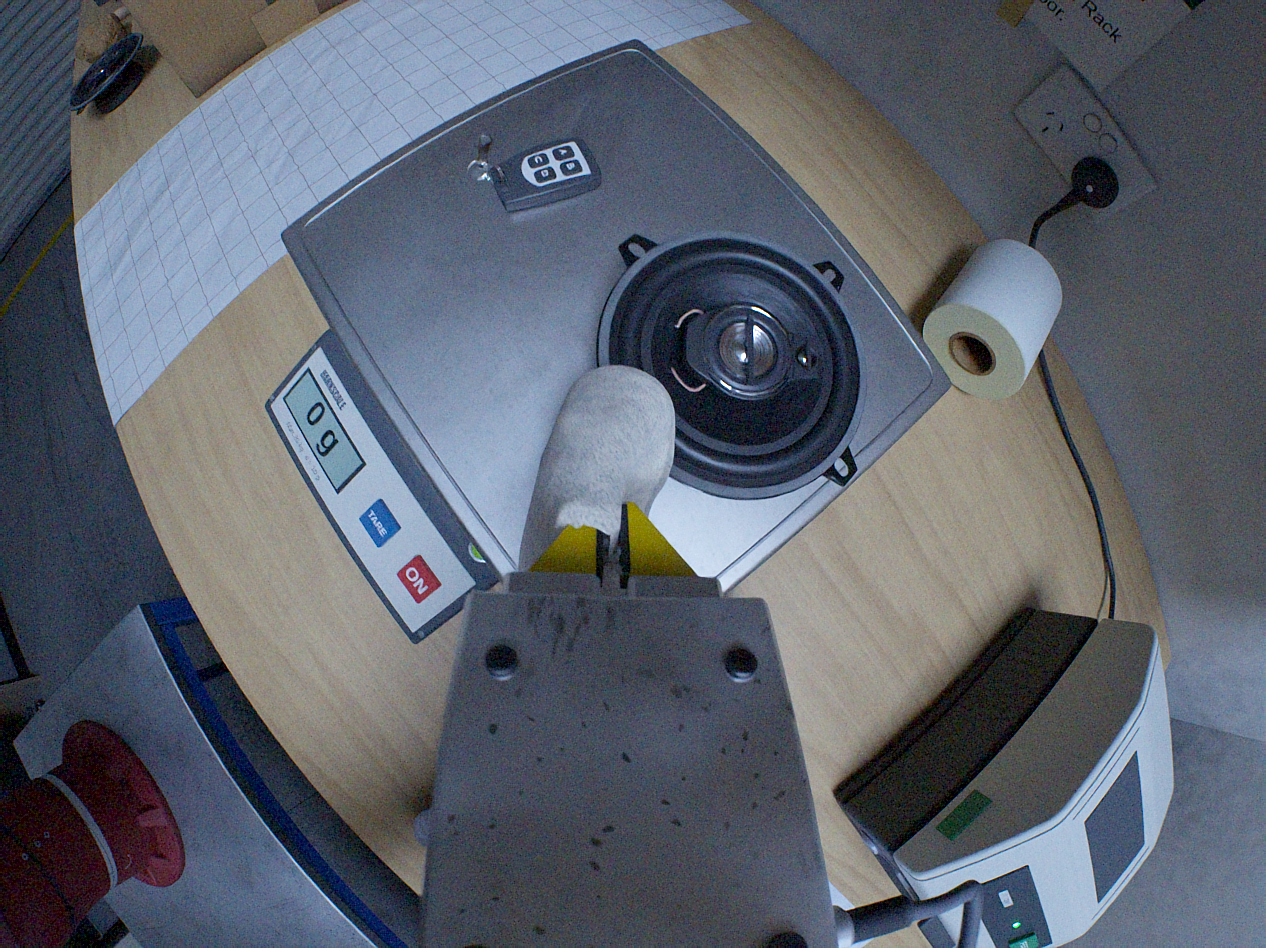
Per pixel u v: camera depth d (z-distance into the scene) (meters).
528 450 0.261
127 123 0.295
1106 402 0.357
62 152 0.959
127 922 0.266
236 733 1.062
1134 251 0.247
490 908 0.054
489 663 0.083
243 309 0.303
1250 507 0.228
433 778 0.294
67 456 1.038
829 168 0.361
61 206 1.063
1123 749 0.174
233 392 0.299
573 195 0.272
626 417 0.168
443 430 0.257
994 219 0.360
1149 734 0.179
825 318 0.226
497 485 0.258
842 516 0.336
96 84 0.254
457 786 0.067
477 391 0.260
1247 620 0.253
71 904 0.143
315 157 0.316
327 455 0.275
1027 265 0.279
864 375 0.227
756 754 0.076
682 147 0.285
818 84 0.371
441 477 0.255
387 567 0.277
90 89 0.249
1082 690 0.225
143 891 0.282
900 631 0.335
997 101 0.271
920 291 0.360
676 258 0.220
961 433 0.353
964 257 0.370
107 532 1.049
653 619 0.096
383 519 0.270
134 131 0.296
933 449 0.349
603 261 0.273
